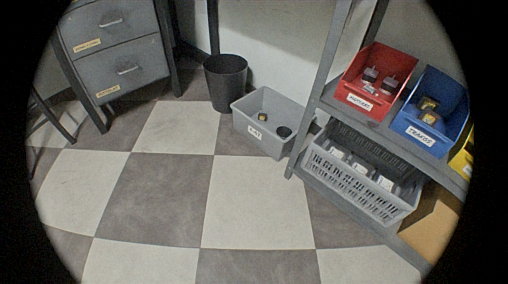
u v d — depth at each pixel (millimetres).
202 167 928
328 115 976
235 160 964
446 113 532
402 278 617
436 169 405
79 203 763
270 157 986
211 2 1065
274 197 840
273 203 822
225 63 1179
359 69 622
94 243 663
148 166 917
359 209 710
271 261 671
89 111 917
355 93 513
